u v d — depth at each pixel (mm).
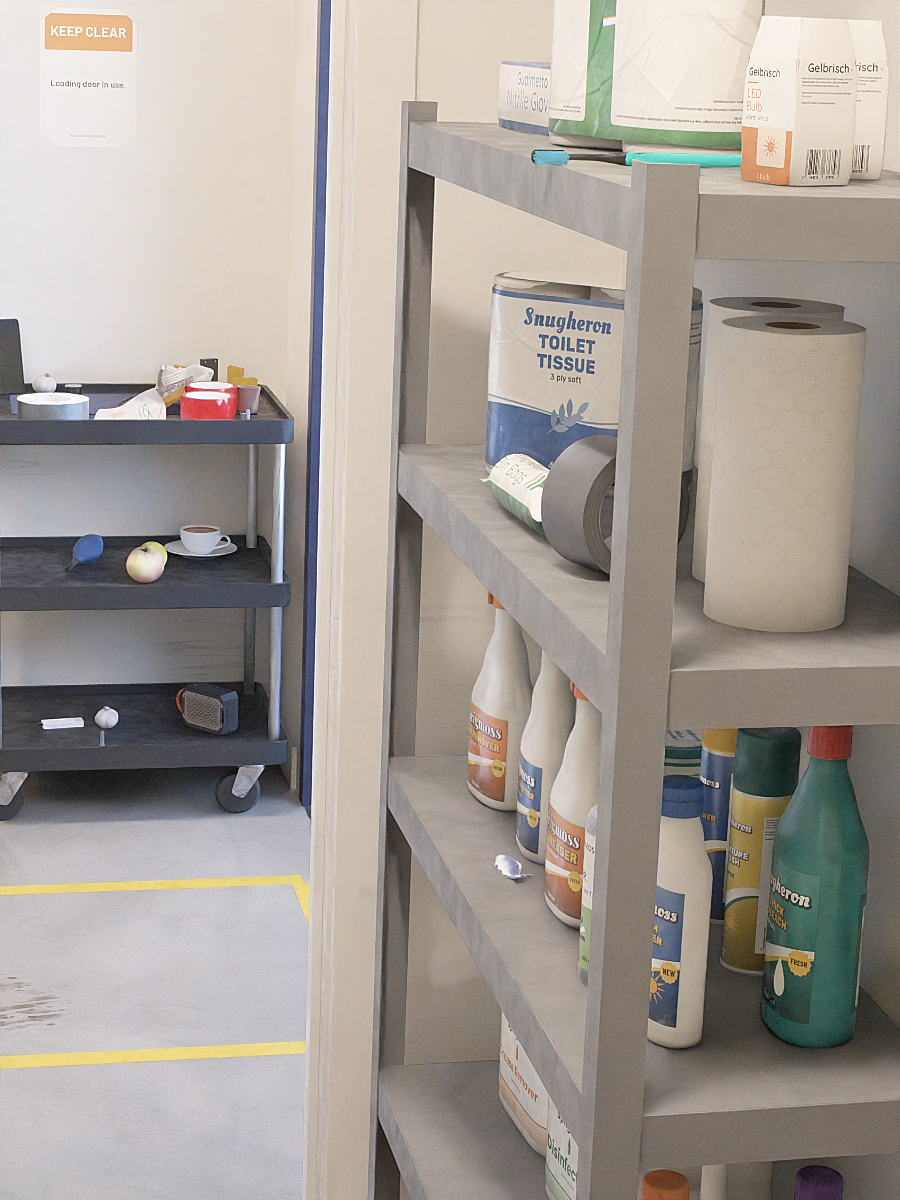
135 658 5597
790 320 1882
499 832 2438
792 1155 1860
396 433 2550
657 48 2005
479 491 2348
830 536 1852
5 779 5142
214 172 5362
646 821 1763
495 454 2407
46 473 5449
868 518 2084
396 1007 2743
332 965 2940
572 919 2184
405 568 2618
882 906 2065
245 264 5426
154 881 4860
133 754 5131
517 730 2472
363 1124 3000
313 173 5053
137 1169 3671
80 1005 4256
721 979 2088
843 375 1822
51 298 5356
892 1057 1943
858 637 1852
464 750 2922
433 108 2503
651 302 1668
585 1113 1838
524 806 2353
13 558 5338
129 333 5410
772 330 1821
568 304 2328
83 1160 3692
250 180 5382
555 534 2013
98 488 5482
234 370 5408
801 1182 1986
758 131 1774
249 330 5464
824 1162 2209
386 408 2783
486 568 2151
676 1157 1839
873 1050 1955
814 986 1936
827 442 1828
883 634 1864
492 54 2723
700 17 1988
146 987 4344
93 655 5574
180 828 5176
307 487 5196
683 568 2058
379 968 2696
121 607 5048
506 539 2143
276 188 5399
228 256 5414
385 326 2759
